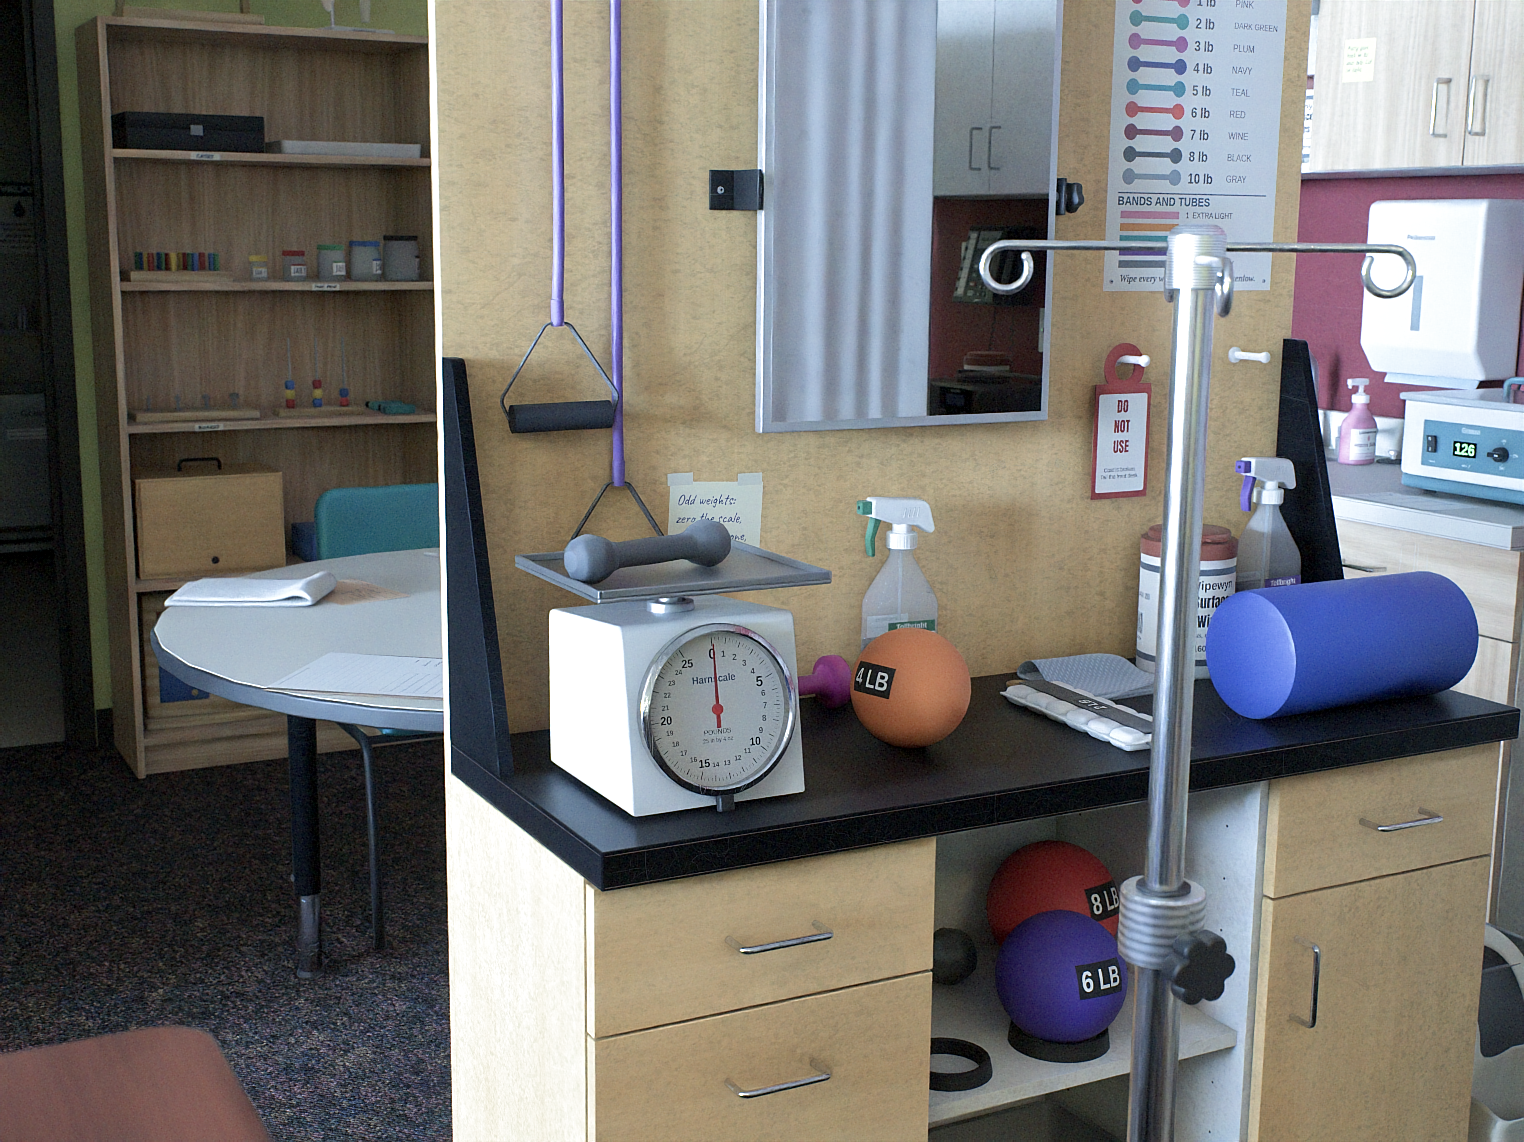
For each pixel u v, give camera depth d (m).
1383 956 2.239
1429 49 3.323
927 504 2.224
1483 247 3.501
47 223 4.655
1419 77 3.347
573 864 1.750
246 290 4.908
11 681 5.623
